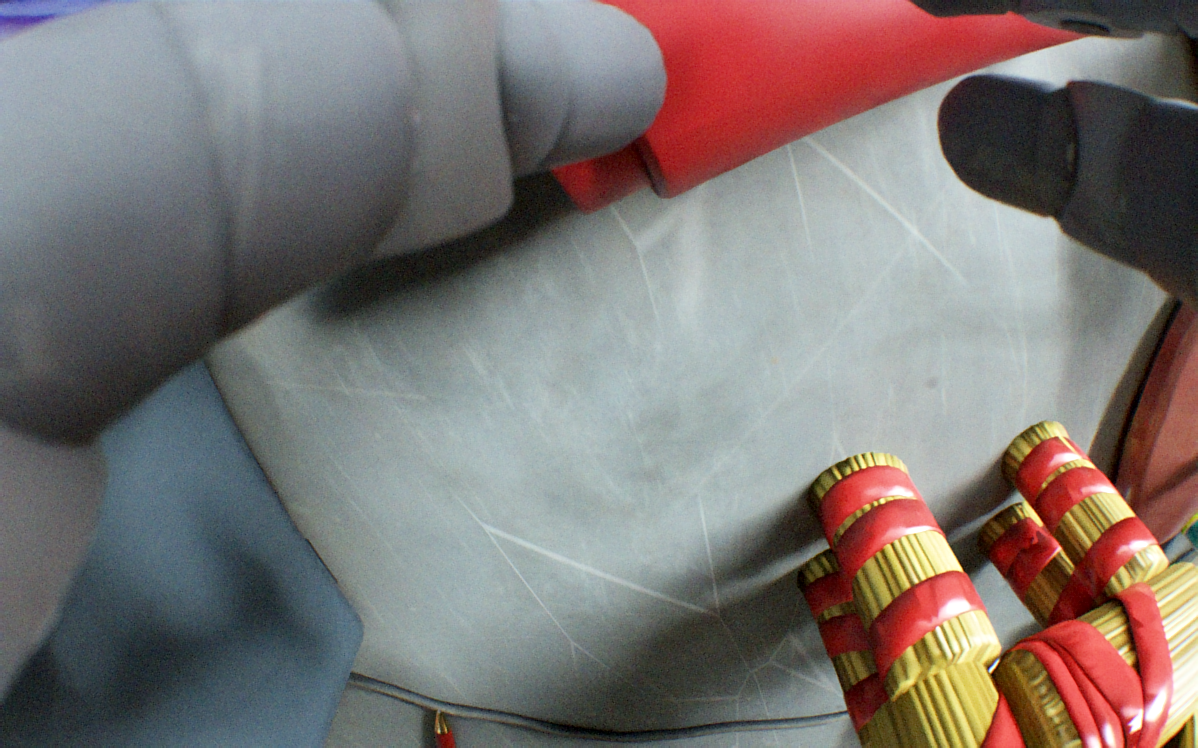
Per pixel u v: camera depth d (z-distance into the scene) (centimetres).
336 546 18.7
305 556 16.9
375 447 16.6
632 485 16.9
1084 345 13.8
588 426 16.0
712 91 7.2
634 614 19.7
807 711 23.5
